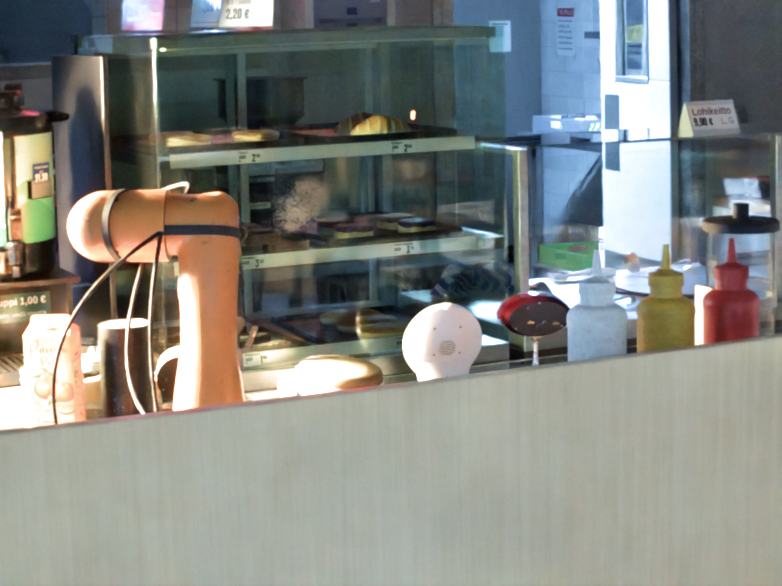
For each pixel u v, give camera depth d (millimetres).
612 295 2034
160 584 1773
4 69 5655
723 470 2060
